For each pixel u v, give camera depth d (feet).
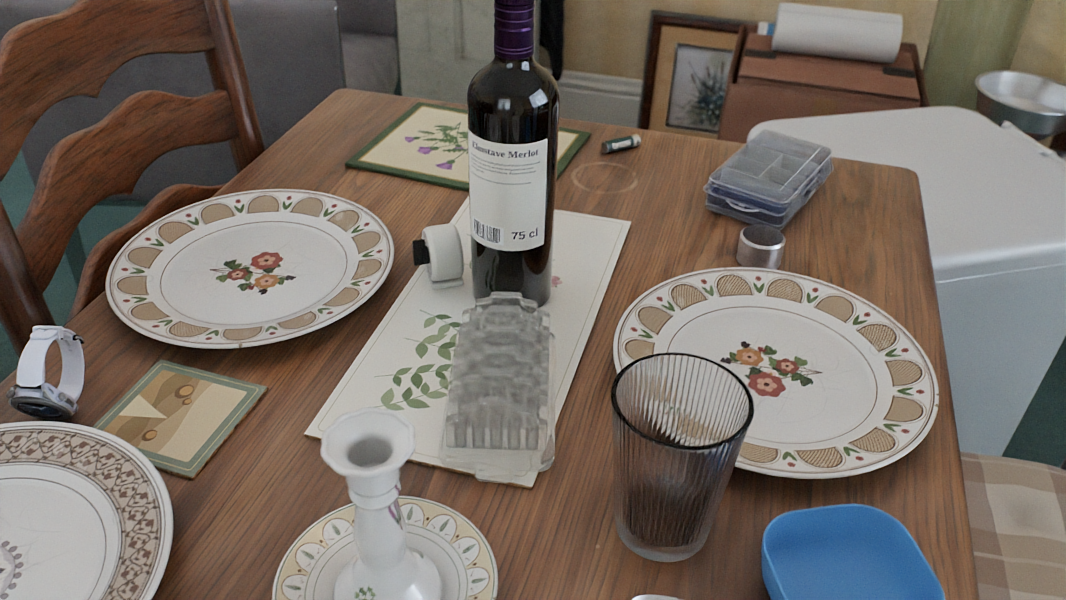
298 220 3.003
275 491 2.091
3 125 2.468
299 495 2.083
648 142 3.629
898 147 4.535
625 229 3.052
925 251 3.023
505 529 2.017
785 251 2.987
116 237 3.019
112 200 6.183
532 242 2.498
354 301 2.583
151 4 3.023
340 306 2.571
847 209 3.227
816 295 2.675
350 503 2.068
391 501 1.625
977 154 4.498
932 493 2.125
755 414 2.298
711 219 3.145
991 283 3.854
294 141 3.572
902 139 4.614
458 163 3.410
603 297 2.734
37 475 2.055
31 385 2.142
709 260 2.932
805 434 2.242
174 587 1.866
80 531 1.940
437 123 3.694
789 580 1.894
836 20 6.743
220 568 1.909
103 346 2.506
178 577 1.886
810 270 2.898
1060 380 6.262
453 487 2.116
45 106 2.646
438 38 8.758
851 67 6.815
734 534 2.018
